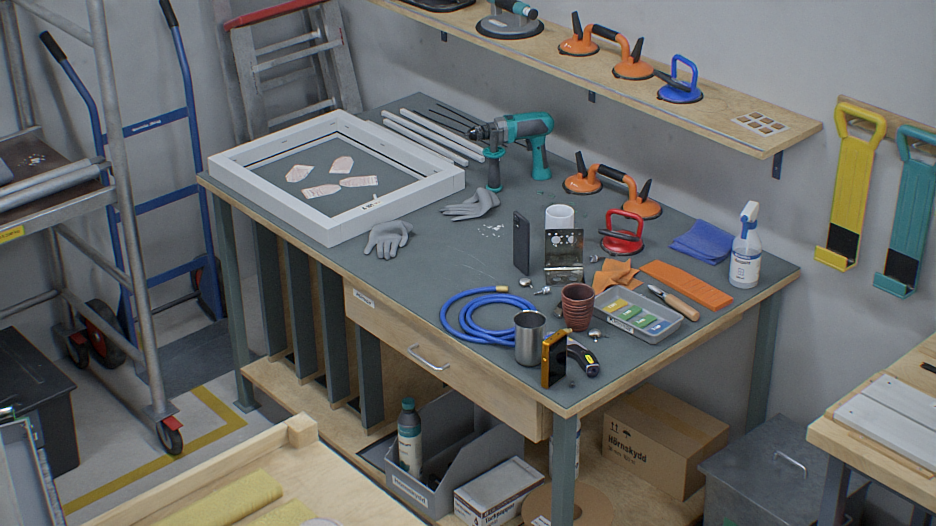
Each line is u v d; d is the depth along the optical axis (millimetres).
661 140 3629
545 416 3007
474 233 3550
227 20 4331
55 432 3915
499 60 4040
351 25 4586
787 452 3347
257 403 4306
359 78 4664
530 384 2953
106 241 4503
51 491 2860
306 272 3939
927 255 3084
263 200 3669
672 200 3679
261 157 3925
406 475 3582
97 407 4302
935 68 2892
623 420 3687
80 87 3963
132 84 4342
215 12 4296
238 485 1665
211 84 4562
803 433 3413
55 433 3916
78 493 3928
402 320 3285
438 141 4028
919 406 2751
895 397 2780
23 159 3847
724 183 3505
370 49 4548
